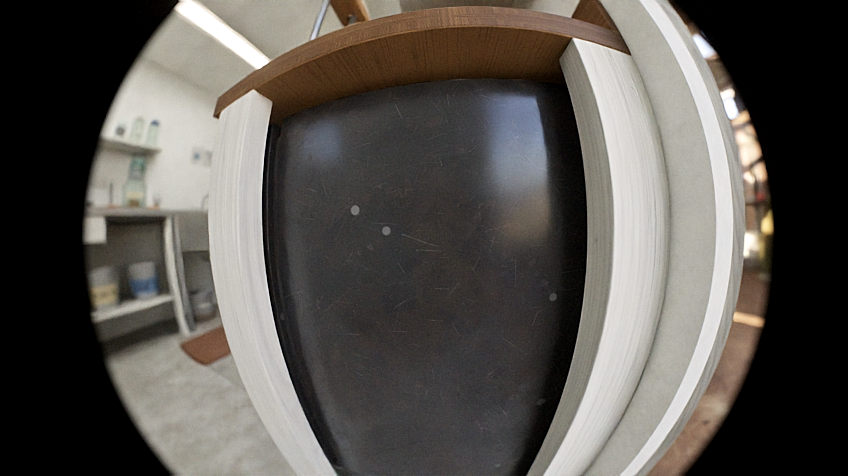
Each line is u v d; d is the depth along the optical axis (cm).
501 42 14.0
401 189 20.2
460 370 20.8
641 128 10.9
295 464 20.8
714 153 5.6
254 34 70.9
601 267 13.9
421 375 21.5
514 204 18.8
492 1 31.0
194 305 90.5
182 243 77.3
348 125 20.5
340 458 25.8
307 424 22.5
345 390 23.3
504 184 18.8
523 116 17.9
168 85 55.9
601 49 10.6
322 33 93.9
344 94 21.9
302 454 19.6
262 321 19.5
